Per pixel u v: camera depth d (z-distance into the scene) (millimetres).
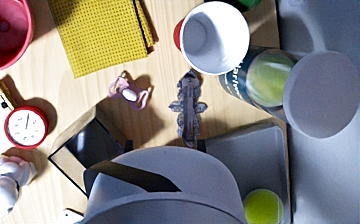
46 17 410
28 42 325
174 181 136
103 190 142
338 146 419
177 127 481
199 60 411
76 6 402
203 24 450
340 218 441
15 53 360
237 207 137
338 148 420
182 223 99
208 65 385
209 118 489
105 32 417
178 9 445
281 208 474
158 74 458
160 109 470
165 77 461
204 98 481
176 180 136
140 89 445
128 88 440
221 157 495
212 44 438
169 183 117
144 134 473
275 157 516
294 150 541
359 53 347
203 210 107
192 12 343
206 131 493
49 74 427
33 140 422
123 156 160
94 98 447
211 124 492
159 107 469
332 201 455
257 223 468
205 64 386
